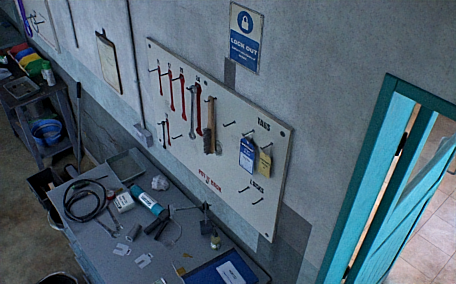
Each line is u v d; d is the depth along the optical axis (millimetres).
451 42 764
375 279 2391
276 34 1133
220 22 1308
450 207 3274
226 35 1313
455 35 753
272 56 1185
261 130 1359
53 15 2719
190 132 1685
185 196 2177
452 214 3216
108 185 2232
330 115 1105
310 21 1017
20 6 3138
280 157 1341
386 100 935
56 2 2549
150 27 1696
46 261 2844
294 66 1132
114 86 2314
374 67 928
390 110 961
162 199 2158
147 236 1971
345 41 960
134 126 2260
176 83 1691
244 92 1372
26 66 3303
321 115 1132
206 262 1842
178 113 1798
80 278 2747
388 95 924
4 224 3091
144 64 1899
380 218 1397
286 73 1170
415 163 1263
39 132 3608
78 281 2729
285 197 1452
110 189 2209
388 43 873
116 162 2373
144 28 1742
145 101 2081
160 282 1740
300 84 1145
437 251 2942
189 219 2056
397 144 1168
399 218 1739
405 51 850
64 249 2927
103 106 2687
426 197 1997
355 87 997
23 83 3163
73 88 3105
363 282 2016
